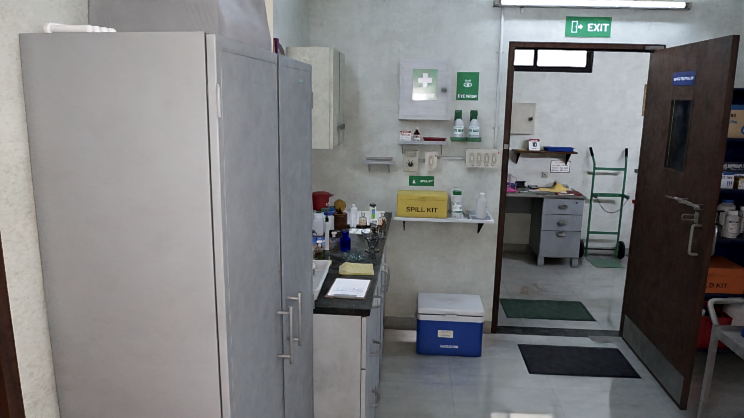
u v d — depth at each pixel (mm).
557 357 3606
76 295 1071
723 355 3649
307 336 1905
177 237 1028
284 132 1479
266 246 1335
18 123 1009
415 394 3138
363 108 3740
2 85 964
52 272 1066
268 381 1391
